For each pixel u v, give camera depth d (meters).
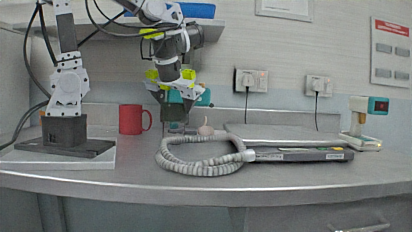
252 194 0.387
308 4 0.940
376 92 1.009
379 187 0.403
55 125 0.458
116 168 0.446
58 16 0.435
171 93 0.825
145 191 0.376
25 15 0.879
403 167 0.487
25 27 0.655
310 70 0.979
